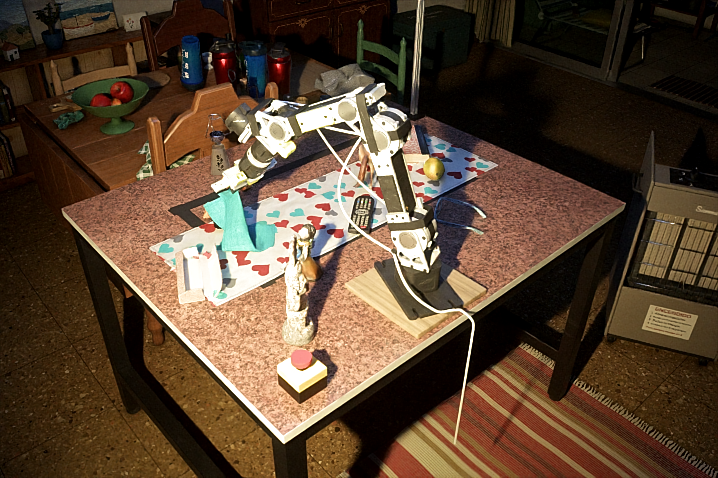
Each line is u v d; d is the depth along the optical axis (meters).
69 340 2.485
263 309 1.422
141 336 2.514
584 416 2.218
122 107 2.182
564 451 2.096
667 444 2.115
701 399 2.290
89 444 2.088
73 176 2.148
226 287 1.481
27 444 2.079
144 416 2.191
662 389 2.329
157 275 1.514
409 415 2.220
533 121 4.245
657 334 2.394
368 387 1.296
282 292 1.472
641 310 2.364
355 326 1.383
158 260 1.562
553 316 2.654
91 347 2.457
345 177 1.911
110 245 1.610
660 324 2.366
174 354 2.438
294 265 1.246
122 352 2.044
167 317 1.394
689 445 2.122
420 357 1.392
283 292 1.472
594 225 1.730
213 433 2.140
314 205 1.780
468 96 4.574
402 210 1.340
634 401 2.281
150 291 1.465
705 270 2.256
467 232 1.685
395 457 2.067
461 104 4.452
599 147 3.951
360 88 1.303
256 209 1.758
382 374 1.291
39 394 2.256
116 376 2.102
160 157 1.979
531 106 4.452
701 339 2.337
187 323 1.380
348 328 1.377
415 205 1.387
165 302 1.435
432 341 1.376
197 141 2.055
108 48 3.647
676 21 6.359
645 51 5.527
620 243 2.646
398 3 5.012
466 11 5.315
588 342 2.530
